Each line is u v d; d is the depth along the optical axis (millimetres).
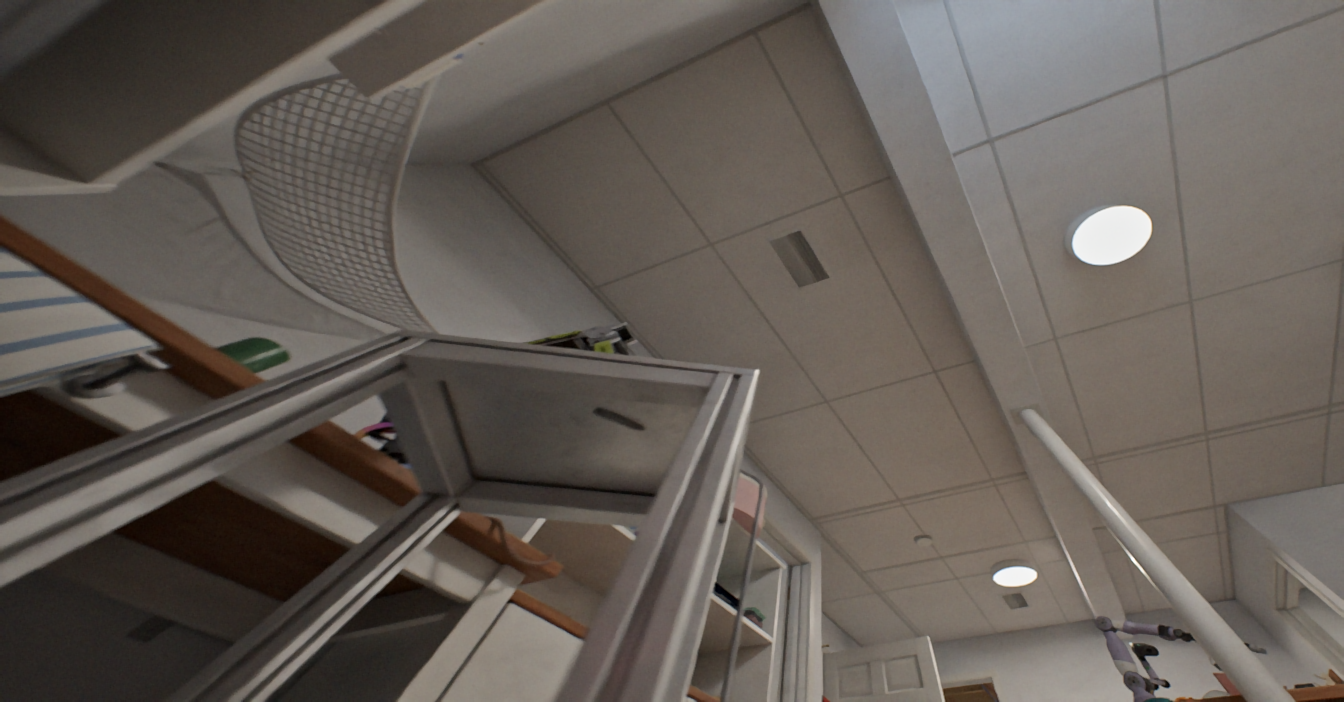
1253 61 1568
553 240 1975
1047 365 2328
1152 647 1900
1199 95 1629
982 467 2779
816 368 2359
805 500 2987
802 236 1951
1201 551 3258
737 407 409
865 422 2576
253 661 359
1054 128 1697
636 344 2245
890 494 2939
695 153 1765
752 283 2083
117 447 270
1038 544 3237
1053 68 1588
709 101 1662
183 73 347
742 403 417
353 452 558
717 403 411
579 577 1308
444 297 1404
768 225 1926
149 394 465
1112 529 1536
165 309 855
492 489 562
